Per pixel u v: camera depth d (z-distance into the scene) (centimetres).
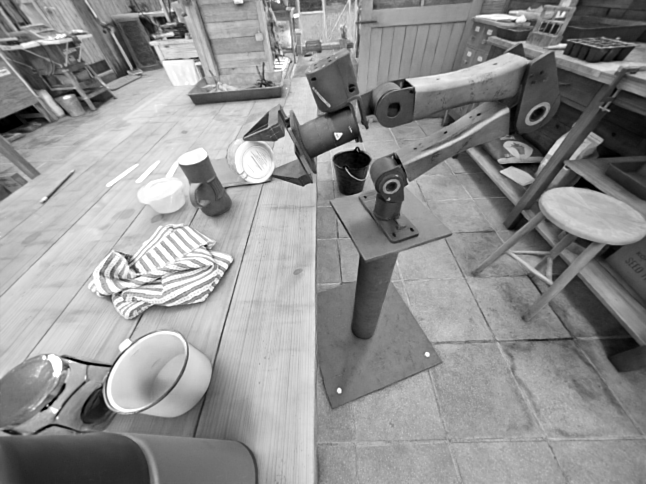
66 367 25.0
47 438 9.4
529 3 193.4
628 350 94.3
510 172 167.6
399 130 265.6
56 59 329.3
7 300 42.9
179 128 94.2
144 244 49.2
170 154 79.2
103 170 74.1
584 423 87.9
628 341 106.0
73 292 43.4
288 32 498.9
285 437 27.8
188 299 39.2
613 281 107.6
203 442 19.1
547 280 100.1
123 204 61.2
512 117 41.3
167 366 33.5
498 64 36.8
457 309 120.3
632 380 96.0
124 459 11.1
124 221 56.5
